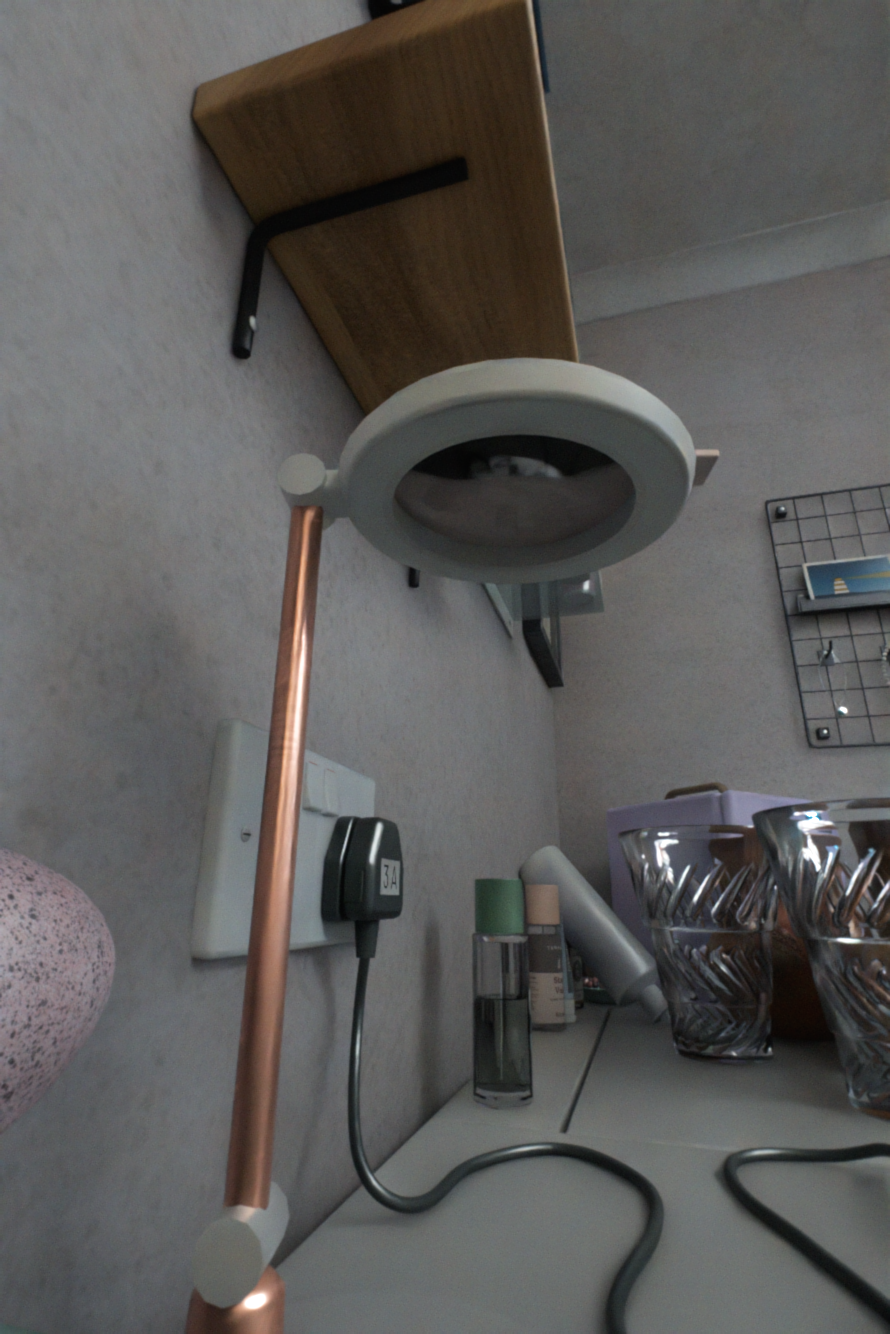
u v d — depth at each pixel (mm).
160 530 239
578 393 162
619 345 1613
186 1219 221
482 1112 404
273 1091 158
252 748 267
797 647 1269
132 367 232
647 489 196
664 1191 296
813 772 1192
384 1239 250
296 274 348
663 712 1300
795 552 1329
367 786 376
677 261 1576
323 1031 321
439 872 522
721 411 1478
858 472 1346
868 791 1158
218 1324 137
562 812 1292
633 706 1320
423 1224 263
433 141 287
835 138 1330
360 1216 268
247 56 334
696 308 1586
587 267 1607
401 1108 406
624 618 1385
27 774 178
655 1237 246
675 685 1311
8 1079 99
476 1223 264
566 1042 611
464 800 615
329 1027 327
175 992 225
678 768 1259
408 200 311
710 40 1182
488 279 350
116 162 233
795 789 1191
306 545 204
